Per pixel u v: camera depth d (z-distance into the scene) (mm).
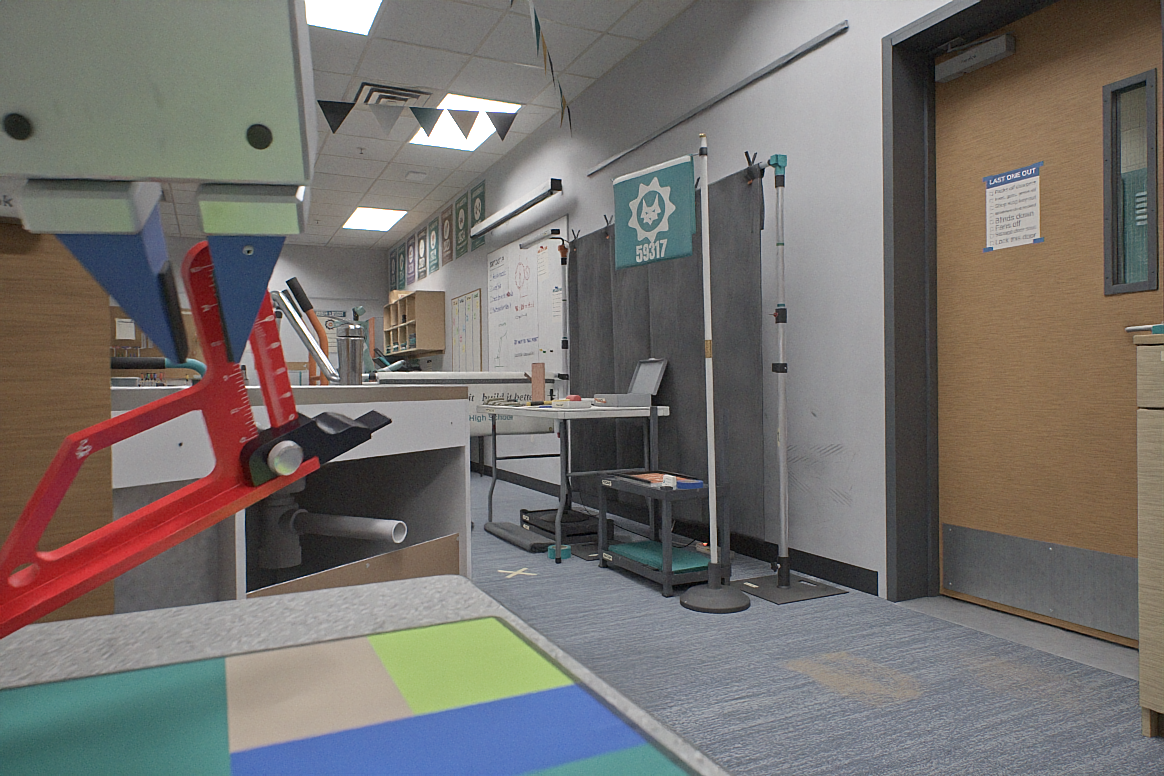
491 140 6354
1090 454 2486
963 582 2914
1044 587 2629
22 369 505
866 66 3044
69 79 177
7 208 482
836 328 3209
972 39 2833
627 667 2295
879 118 2988
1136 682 2136
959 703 2010
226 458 264
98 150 187
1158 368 1761
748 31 3705
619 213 3297
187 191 7861
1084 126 2489
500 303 6907
